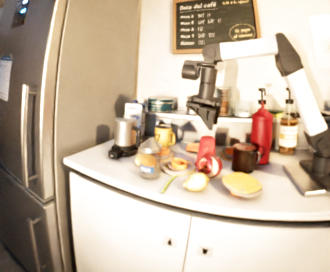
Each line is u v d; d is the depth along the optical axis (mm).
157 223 374
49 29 584
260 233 261
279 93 784
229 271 252
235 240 280
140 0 1290
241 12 949
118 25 976
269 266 217
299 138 572
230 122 727
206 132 764
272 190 337
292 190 313
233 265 255
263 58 859
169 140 728
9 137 604
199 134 776
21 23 700
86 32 748
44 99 539
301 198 272
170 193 383
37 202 470
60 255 438
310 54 743
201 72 581
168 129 732
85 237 454
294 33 802
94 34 795
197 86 992
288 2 841
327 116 547
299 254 198
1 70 725
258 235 261
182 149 707
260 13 908
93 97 762
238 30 939
